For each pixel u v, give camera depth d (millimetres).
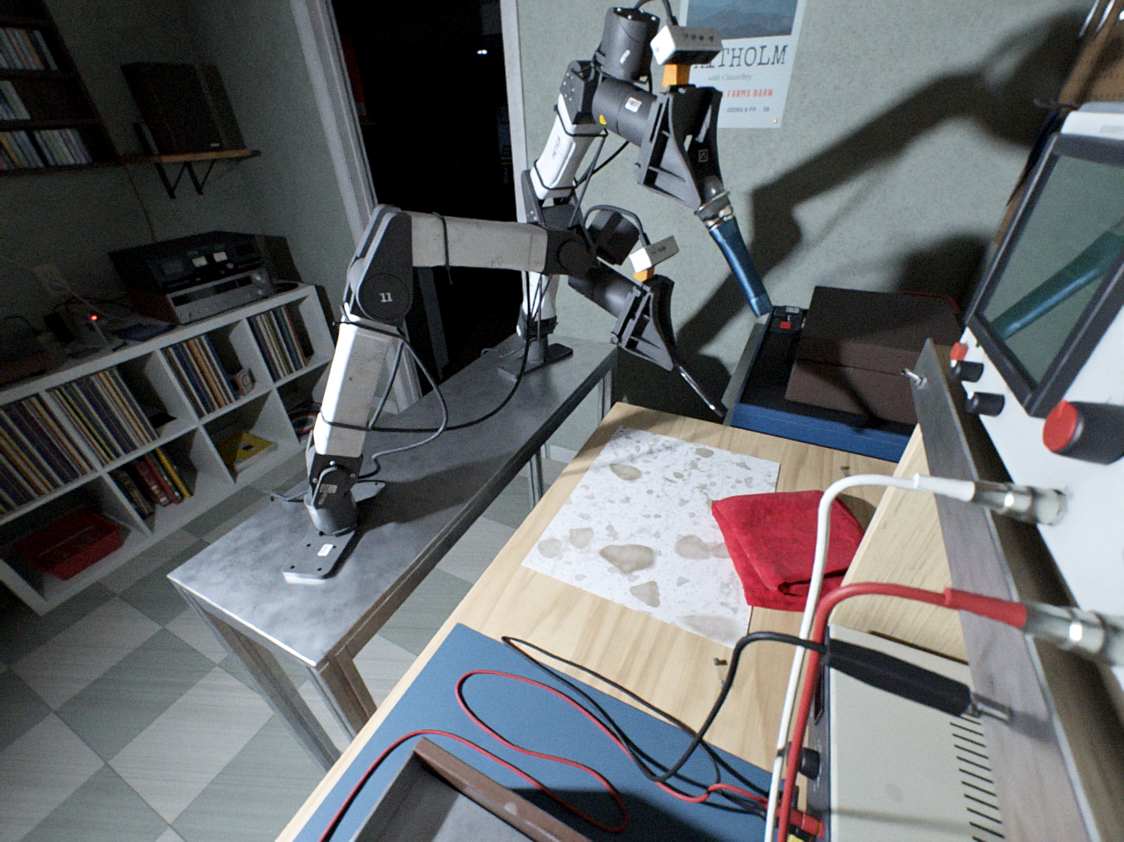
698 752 458
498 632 573
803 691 191
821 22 1126
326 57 1797
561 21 1364
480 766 454
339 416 618
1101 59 818
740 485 778
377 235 531
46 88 1673
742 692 506
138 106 1834
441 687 518
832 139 1228
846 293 1052
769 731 473
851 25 1106
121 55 1827
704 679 518
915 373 362
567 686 512
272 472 2308
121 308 2004
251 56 1908
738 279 580
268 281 2115
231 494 2176
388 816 361
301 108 1929
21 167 1615
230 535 719
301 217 2254
